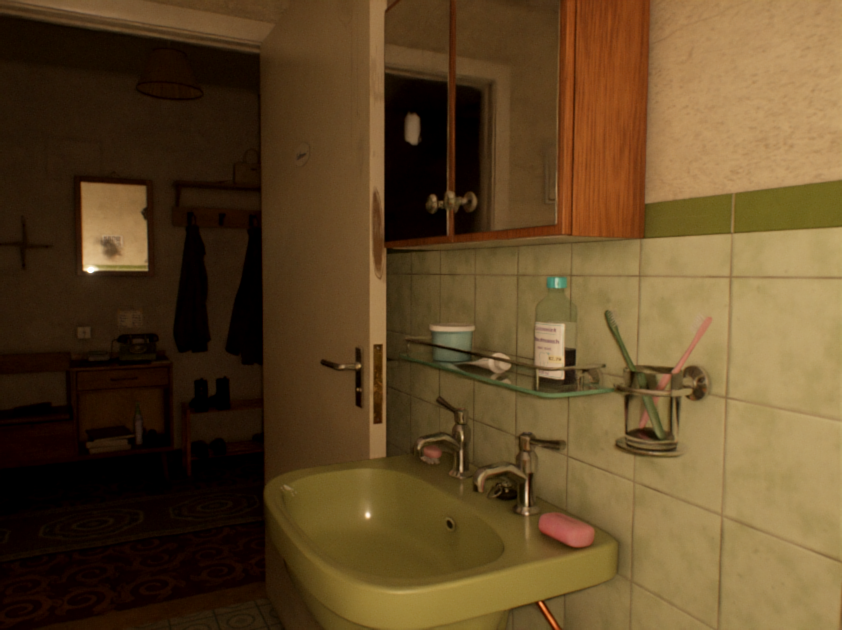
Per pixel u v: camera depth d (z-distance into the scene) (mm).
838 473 704
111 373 3617
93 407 3899
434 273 1517
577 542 954
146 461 4055
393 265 1720
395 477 1337
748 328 796
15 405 3735
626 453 983
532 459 1089
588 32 873
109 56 3568
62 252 3794
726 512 830
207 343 4191
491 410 1314
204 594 2479
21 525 3130
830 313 707
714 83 837
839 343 699
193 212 3969
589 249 1045
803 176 736
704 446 857
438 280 1500
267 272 2321
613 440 1007
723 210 823
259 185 4143
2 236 3657
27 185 3696
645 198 945
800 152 738
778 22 758
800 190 733
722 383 830
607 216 907
